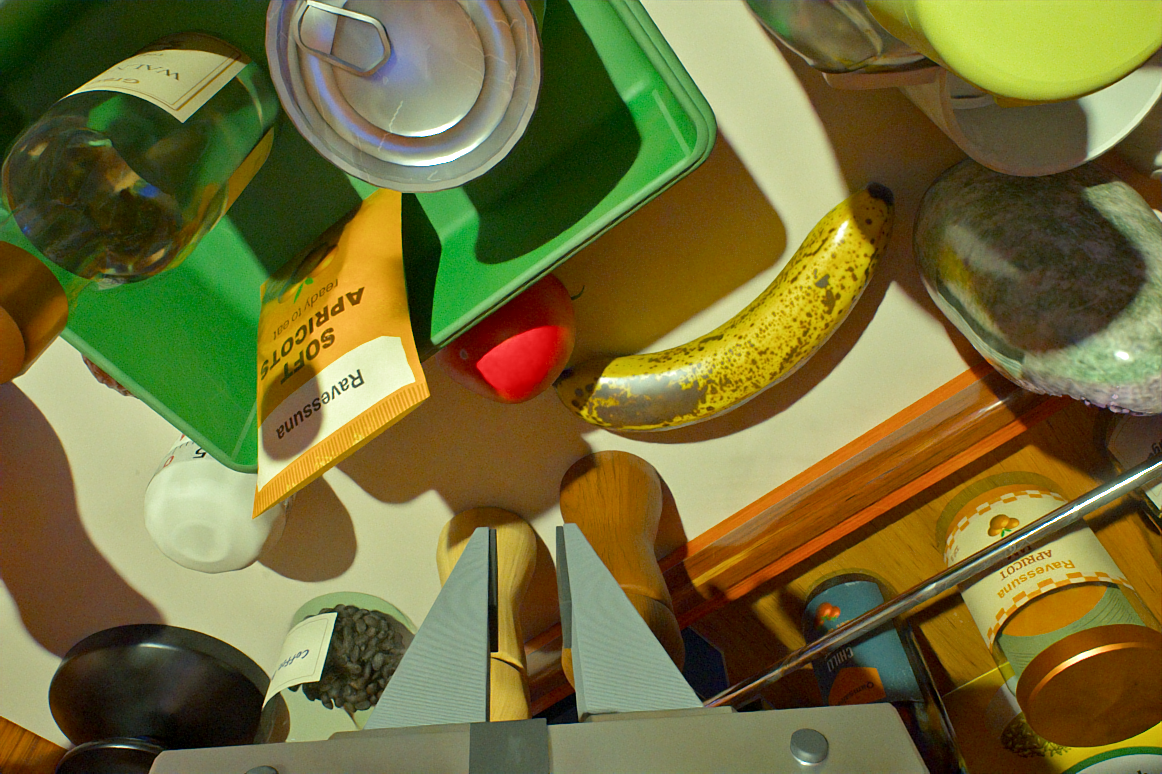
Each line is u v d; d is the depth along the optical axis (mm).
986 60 140
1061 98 143
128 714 521
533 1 292
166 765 144
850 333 444
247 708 547
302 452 321
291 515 493
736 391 414
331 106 267
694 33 365
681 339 442
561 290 382
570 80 369
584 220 323
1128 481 374
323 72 261
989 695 557
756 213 408
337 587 524
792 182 401
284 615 534
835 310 397
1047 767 507
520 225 360
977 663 563
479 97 266
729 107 381
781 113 384
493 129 271
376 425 308
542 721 152
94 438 460
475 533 241
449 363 379
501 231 369
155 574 512
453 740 149
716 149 391
